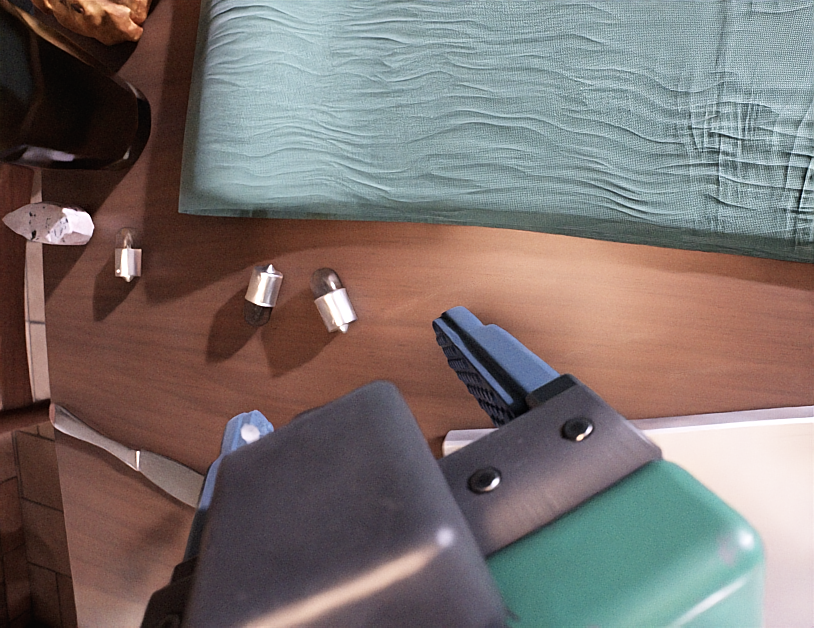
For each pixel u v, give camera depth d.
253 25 0.188
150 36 0.231
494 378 0.091
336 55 0.195
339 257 0.218
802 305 0.169
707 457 0.170
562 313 0.196
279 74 0.193
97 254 0.260
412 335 0.214
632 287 0.187
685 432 0.171
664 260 0.182
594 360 0.195
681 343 0.184
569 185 0.181
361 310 0.219
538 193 0.185
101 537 0.294
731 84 0.159
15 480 1.435
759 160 0.160
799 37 0.152
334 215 0.211
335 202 0.205
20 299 0.503
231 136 0.196
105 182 0.252
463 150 0.190
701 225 0.170
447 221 0.198
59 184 0.262
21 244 0.490
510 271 0.199
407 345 0.215
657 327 0.186
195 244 0.239
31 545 1.474
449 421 0.215
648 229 0.176
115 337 0.263
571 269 0.193
